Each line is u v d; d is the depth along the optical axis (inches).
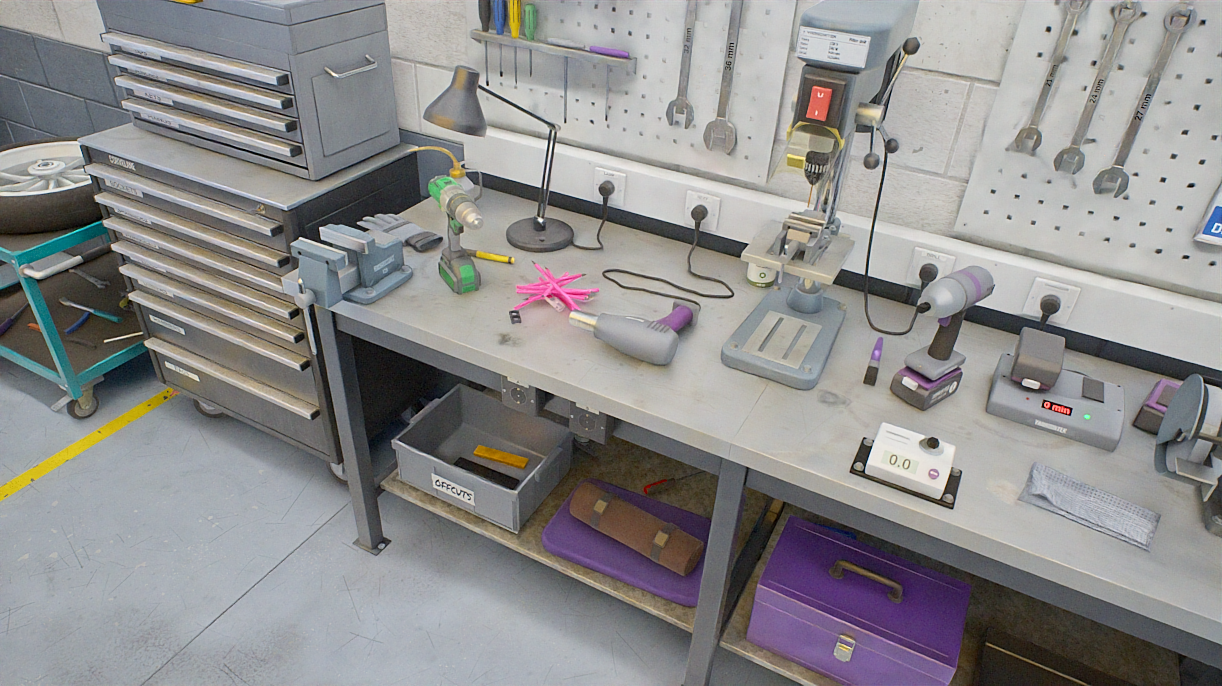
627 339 60.81
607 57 71.93
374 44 79.63
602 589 77.41
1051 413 57.12
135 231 86.24
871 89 55.42
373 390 93.62
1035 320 67.85
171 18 76.44
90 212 98.21
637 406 57.61
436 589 86.29
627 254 76.86
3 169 105.30
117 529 90.89
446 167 90.48
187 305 90.51
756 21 65.90
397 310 66.56
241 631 80.84
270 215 75.69
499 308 67.63
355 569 87.95
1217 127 54.89
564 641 81.78
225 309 85.20
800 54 49.79
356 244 65.34
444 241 77.17
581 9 72.65
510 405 64.78
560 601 85.82
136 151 82.42
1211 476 46.92
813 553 71.74
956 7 59.43
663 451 61.38
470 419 94.72
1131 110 56.74
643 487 88.65
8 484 95.71
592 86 76.83
